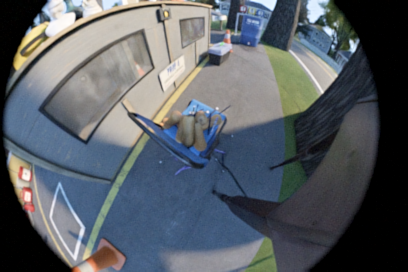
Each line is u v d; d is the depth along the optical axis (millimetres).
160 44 679
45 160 170
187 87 1203
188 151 382
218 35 2816
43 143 167
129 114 315
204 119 467
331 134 194
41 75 108
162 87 957
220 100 1070
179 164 748
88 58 285
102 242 320
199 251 385
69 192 521
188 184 668
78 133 872
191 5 693
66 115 672
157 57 724
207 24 1209
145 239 428
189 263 321
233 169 704
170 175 705
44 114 163
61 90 540
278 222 50
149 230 474
